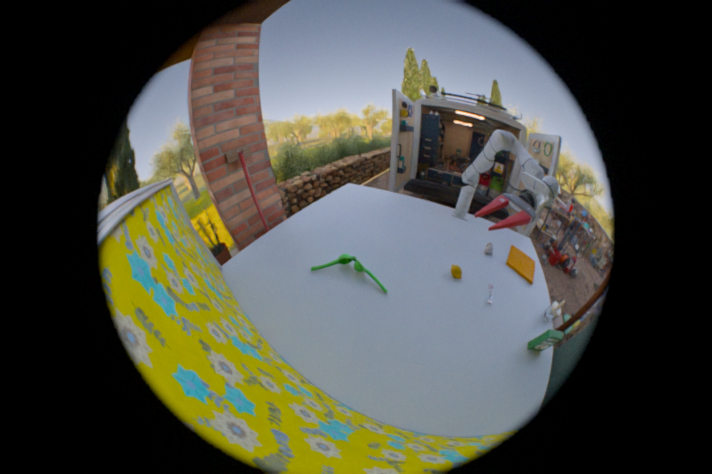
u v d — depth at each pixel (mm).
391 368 325
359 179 3565
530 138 807
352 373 320
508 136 329
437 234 796
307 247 756
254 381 117
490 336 327
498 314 382
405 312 471
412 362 331
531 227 932
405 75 6170
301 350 373
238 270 627
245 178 777
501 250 648
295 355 357
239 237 861
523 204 223
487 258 619
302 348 379
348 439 74
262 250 744
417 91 6581
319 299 528
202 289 225
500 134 345
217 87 328
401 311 476
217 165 585
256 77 476
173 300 90
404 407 216
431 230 827
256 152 770
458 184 2112
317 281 593
